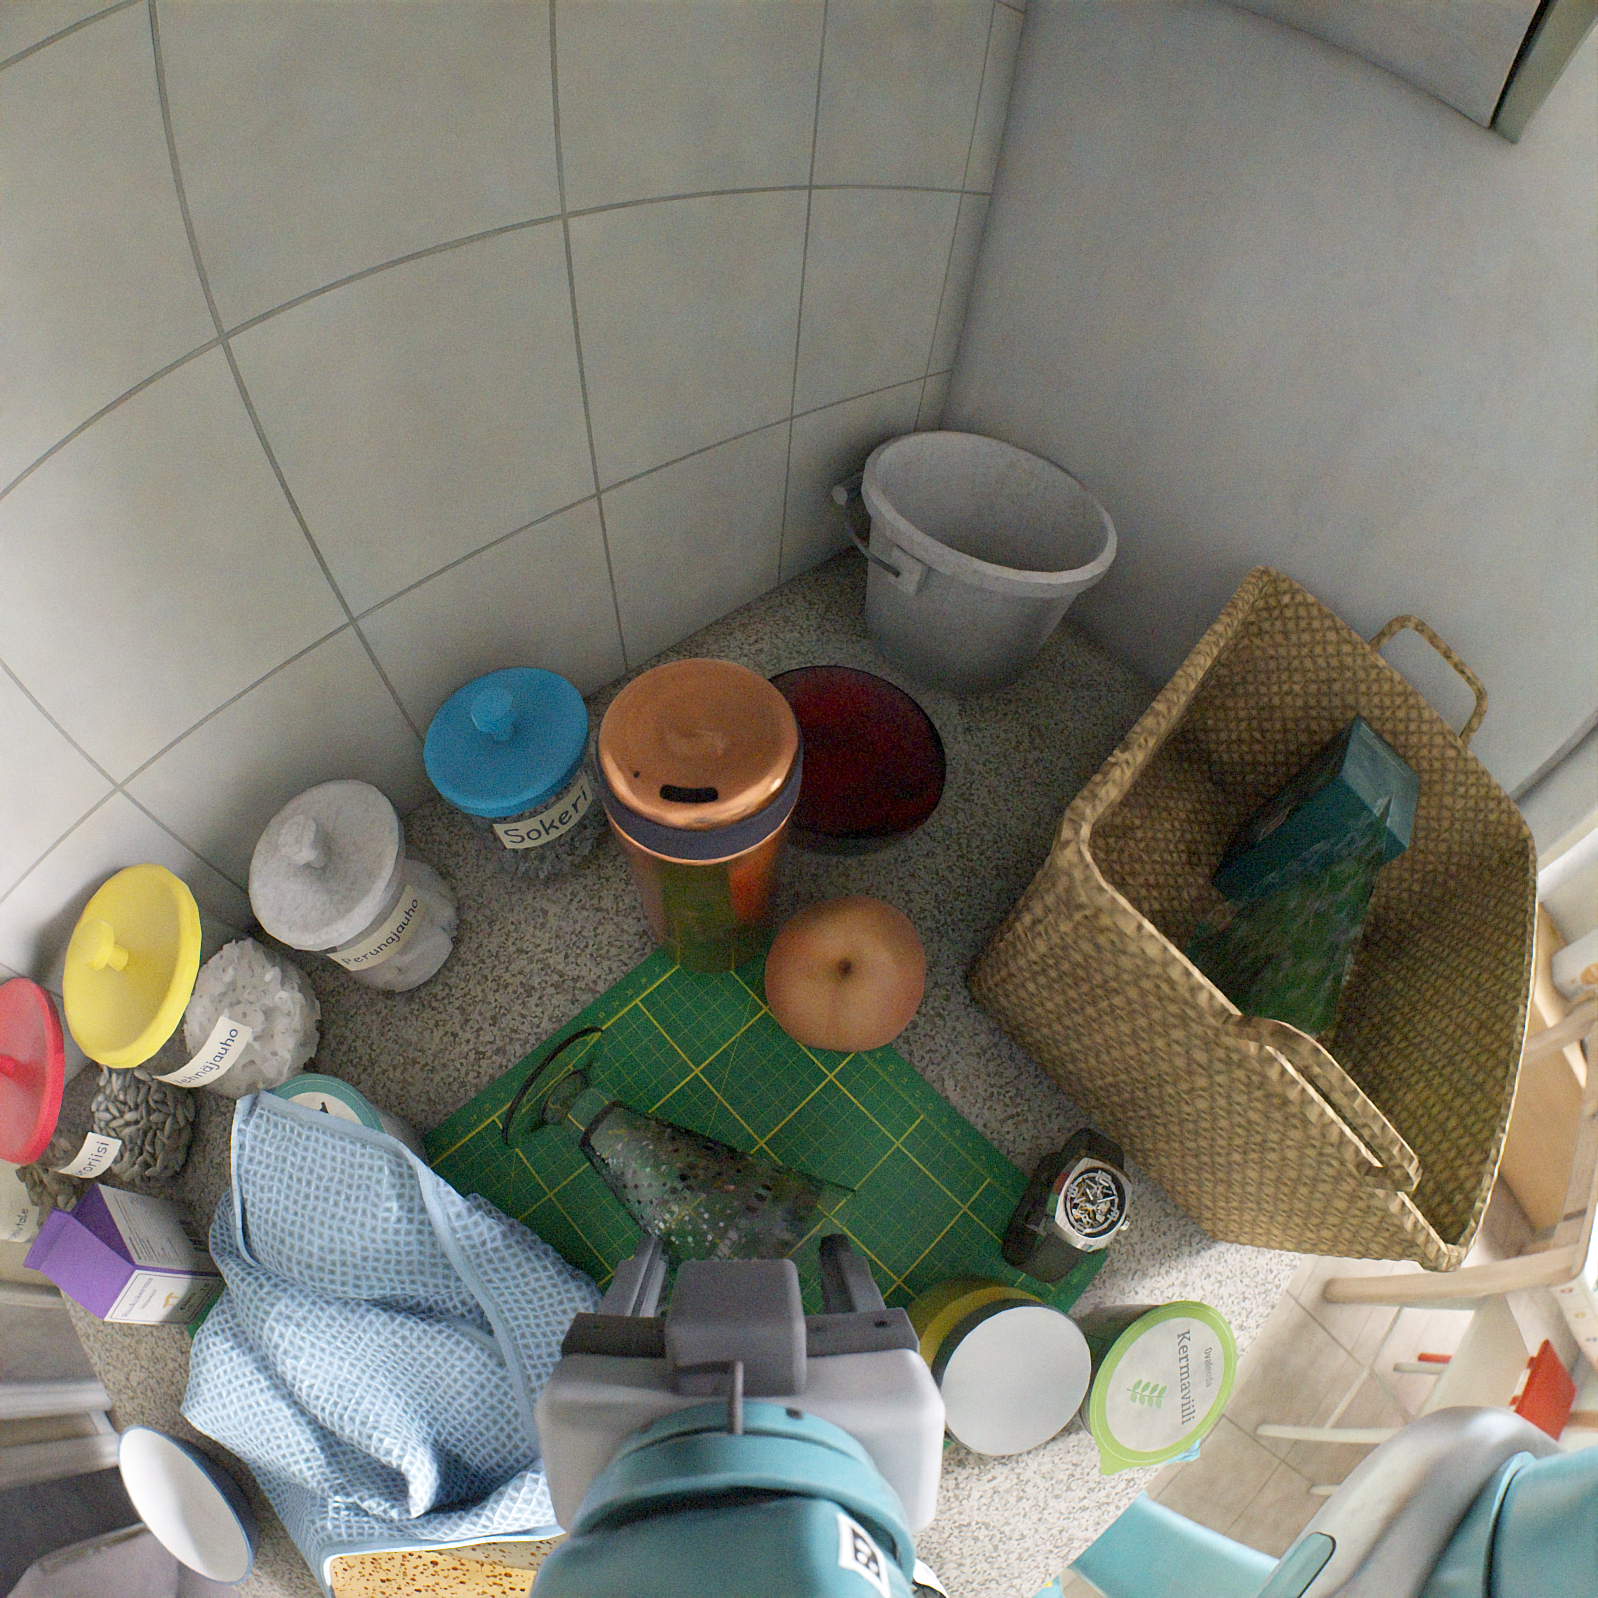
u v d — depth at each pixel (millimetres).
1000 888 384
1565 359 110
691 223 246
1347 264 200
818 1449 84
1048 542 457
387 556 266
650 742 210
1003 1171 291
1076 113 256
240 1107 214
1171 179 248
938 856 394
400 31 101
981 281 398
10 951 185
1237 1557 236
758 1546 56
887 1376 114
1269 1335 810
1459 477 216
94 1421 385
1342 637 302
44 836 186
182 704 224
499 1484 183
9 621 132
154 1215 198
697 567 434
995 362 436
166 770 233
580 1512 71
